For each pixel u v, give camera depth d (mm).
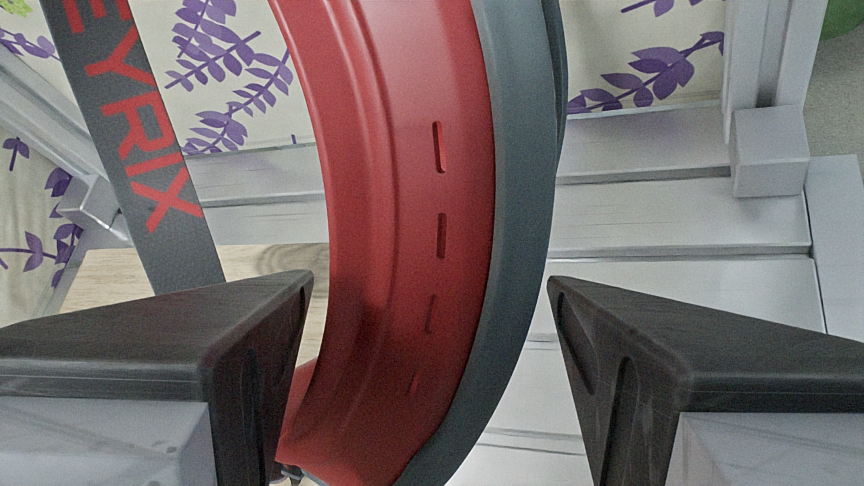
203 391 58
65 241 558
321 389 96
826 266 322
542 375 346
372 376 94
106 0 127
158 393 58
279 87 462
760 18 291
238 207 511
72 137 525
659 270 352
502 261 80
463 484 331
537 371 348
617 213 381
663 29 354
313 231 466
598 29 363
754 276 331
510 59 72
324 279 437
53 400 57
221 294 88
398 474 102
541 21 72
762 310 320
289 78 451
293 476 126
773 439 54
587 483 309
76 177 560
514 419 339
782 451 53
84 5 124
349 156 77
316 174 497
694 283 341
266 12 396
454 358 88
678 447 58
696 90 392
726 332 72
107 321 69
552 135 76
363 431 100
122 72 134
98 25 127
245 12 399
